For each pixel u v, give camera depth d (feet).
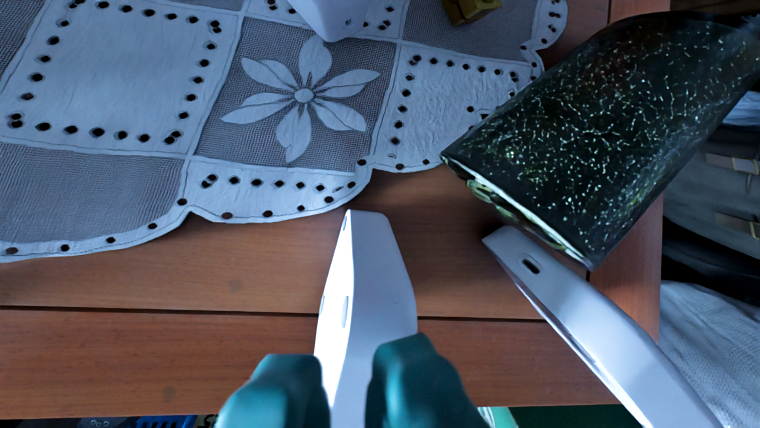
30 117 0.369
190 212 0.393
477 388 0.418
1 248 0.341
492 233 0.436
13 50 0.375
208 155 0.399
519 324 0.444
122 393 0.347
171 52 0.411
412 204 0.447
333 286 0.328
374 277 0.248
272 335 0.384
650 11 0.596
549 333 0.449
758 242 1.407
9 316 0.341
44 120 0.371
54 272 0.356
